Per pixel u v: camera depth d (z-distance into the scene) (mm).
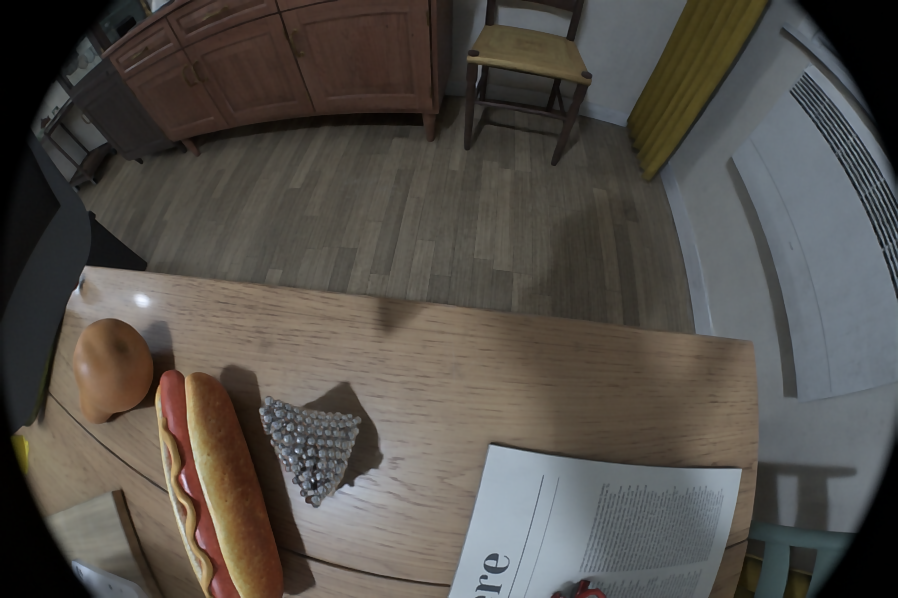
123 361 122
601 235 1084
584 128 1305
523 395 165
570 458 148
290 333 174
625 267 1041
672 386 166
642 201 1156
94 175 1343
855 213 253
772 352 581
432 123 1123
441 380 167
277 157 1212
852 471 219
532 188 1148
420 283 1001
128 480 129
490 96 1337
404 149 1210
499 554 130
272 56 743
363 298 183
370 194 1124
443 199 1117
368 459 152
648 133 1067
